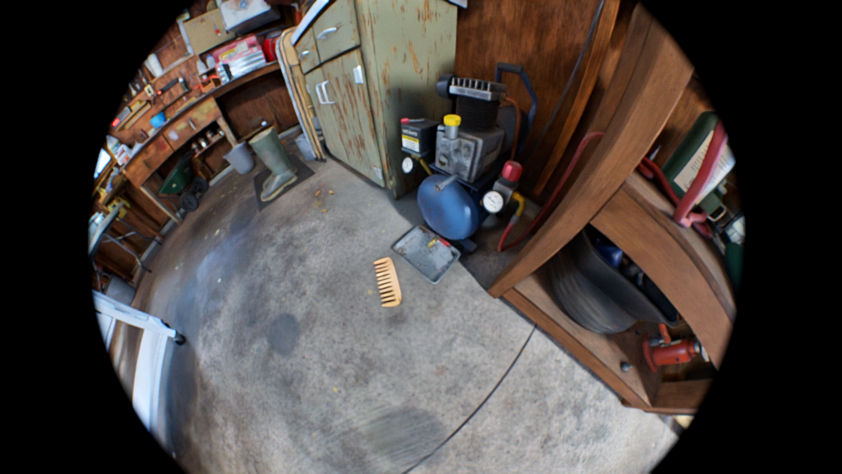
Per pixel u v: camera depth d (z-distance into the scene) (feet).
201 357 0.977
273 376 1.094
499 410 0.961
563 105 1.186
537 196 2.006
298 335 1.381
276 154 2.384
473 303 1.566
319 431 0.845
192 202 2.970
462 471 0.644
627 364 0.608
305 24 0.796
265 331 1.364
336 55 1.014
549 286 1.184
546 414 0.844
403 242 1.988
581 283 0.868
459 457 0.736
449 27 0.997
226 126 2.817
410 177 2.326
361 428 0.913
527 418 0.865
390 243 2.011
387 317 1.522
